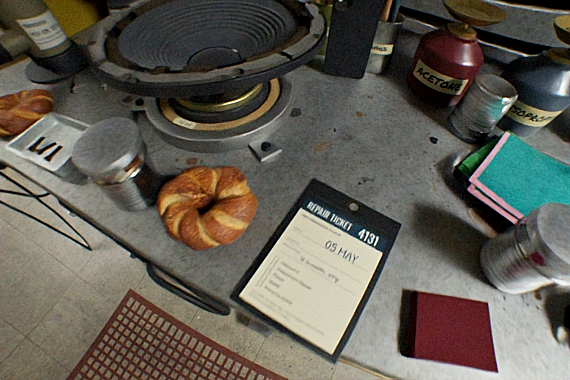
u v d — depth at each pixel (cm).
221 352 97.7
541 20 37.4
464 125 38.2
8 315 100.0
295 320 25.1
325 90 45.0
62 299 104.7
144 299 107.6
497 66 45.5
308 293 26.6
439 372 22.3
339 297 26.4
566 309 25.1
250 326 97.9
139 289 109.9
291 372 94.6
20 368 90.1
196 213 28.7
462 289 26.9
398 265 28.5
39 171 34.3
